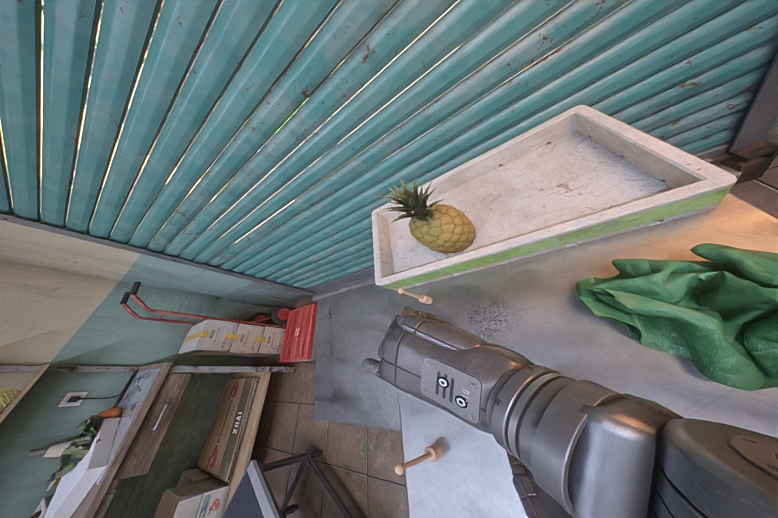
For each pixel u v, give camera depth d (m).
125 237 1.158
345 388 1.367
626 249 0.346
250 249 1.295
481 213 0.527
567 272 0.377
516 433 0.111
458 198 0.598
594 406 0.098
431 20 0.472
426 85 0.574
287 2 0.445
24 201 0.912
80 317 1.547
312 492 1.185
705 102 0.623
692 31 0.499
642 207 0.303
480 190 0.566
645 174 0.367
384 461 1.052
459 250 0.479
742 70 0.558
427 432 0.382
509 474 0.300
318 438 1.327
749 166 0.742
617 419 0.092
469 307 0.448
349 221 1.072
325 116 0.640
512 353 0.146
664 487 0.079
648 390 0.267
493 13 0.463
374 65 0.535
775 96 0.596
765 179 0.779
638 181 0.368
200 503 1.173
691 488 0.070
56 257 1.420
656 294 0.259
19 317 1.380
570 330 0.337
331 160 0.767
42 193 0.882
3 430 1.181
